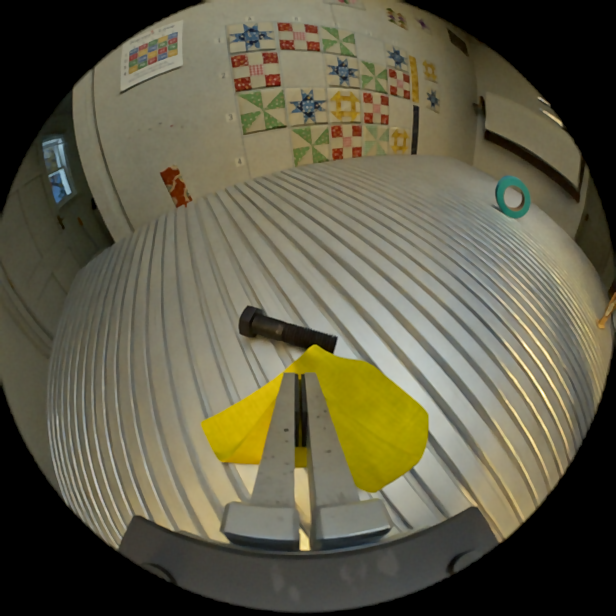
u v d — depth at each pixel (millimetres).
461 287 237
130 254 388
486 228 335
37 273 504
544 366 134
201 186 635
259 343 215
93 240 1432
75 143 799
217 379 191
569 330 143
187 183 600
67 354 216
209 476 127
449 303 223
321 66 455
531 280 229
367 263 292
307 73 469
